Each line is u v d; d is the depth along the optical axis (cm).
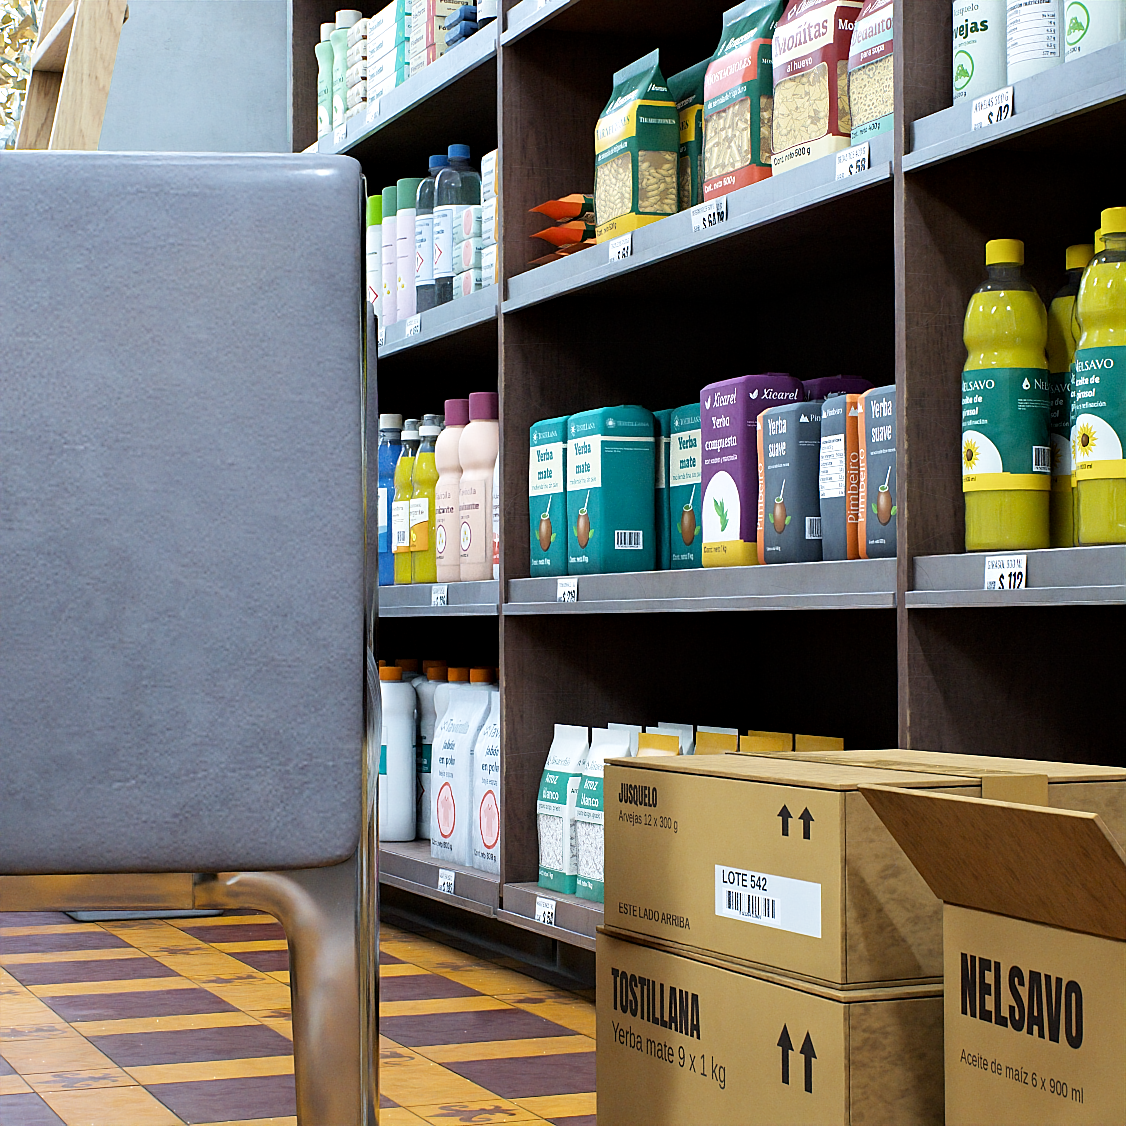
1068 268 209.8
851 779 146.9
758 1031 150.7
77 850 141.7
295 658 143.0
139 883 143.3
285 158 144.6
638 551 283.6
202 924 359.1
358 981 144.0
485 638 410.8
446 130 371.9
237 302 143.2
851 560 221.7
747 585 241.2
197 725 142.3
